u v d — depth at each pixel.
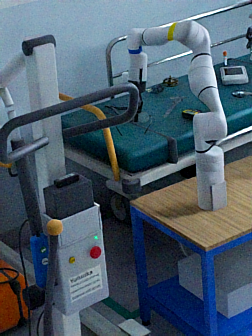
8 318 2.995
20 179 2.332
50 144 2.128
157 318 3.029
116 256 3.477
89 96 2.009
